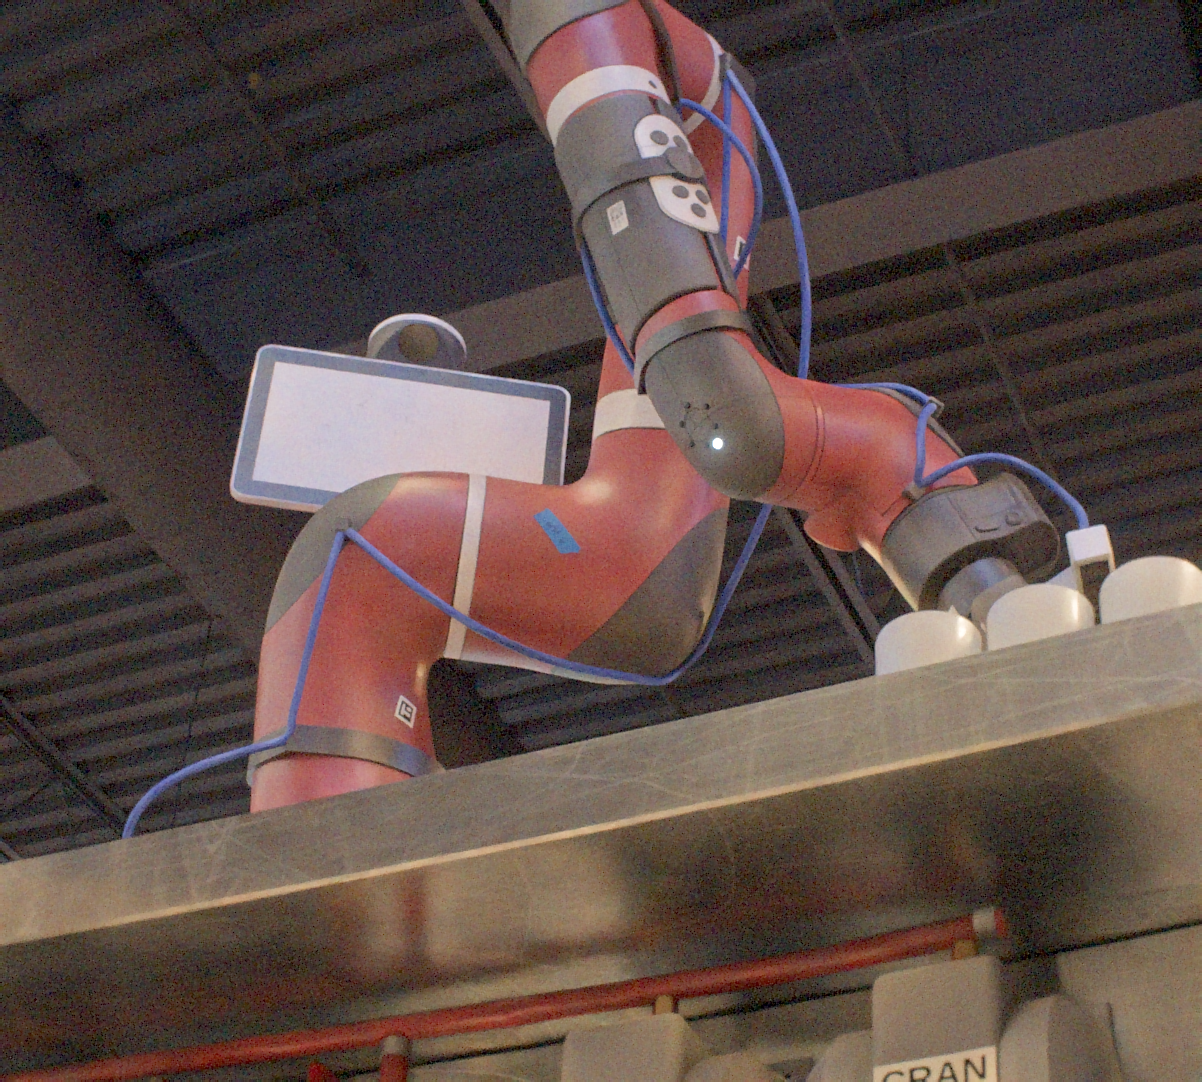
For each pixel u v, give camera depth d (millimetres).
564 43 1713
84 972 892
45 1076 938
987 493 1568
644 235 1610
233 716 7961
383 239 6092
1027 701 751
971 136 5388
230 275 6281
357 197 6082
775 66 5776
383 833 832
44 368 5271
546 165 5936
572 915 837
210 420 5570
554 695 7800
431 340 2020
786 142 5650
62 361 5262
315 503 1863
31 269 5100
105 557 7412
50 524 7239
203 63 5827
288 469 1880
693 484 1767
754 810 781
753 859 803
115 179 6166
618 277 1618
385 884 828
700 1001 880
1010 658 764
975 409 6700
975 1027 745
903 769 759
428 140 5994
